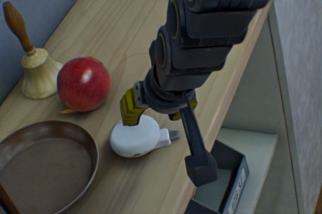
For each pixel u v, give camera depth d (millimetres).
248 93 1252
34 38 1019
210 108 835
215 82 869
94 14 1068
